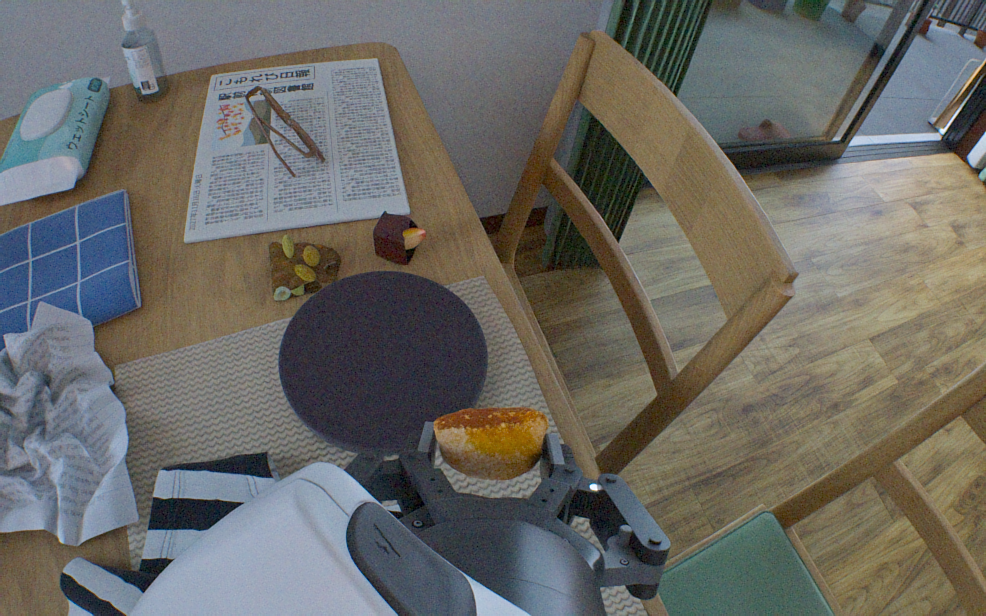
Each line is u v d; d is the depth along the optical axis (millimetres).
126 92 553
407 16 900
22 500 291
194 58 797
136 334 385
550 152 721
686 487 1133
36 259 396
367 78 604
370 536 93
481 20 960
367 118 560
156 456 333
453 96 1079
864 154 2072
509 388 408
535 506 206
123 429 327
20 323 358
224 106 545
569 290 1391
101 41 695
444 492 213
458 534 157
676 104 530
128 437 336
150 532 302
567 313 1349
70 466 303
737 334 456
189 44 774
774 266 428
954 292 1670
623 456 625
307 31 849
